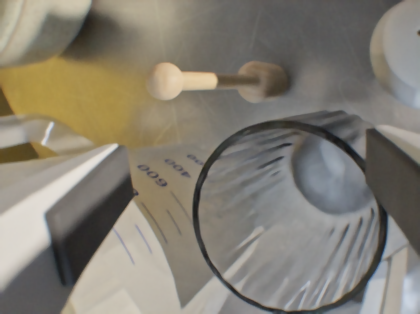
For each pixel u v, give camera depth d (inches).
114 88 10.85
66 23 9.54
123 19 10.43
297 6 8.45
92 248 2.28
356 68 8.13
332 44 8.27
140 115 10.60
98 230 2.40
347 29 8.08
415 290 39.95
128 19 10.36
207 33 9.46
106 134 11.20
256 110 9.22
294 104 8.82
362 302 30.28
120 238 5.37
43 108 12.21
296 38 8.58
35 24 8.68
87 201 2.27
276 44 8.79
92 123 11.37
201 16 9.46
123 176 2.95
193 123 9.96
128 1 10.28
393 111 7.93
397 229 8.20
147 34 10.17
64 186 2.16
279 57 8.81
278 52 8.80
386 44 5.08
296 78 8.72
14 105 12.86
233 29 9.16
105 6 10.63
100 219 2.45
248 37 9.04
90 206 2.31
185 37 9.72
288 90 8.83
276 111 9.02
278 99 8.96
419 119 7.71
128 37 10.43
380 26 6.34
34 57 9.75
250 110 9.28
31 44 9.11
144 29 10.19
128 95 10.68
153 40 10.12
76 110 11.58
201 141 9.94
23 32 8.53
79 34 11.16
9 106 16.82
